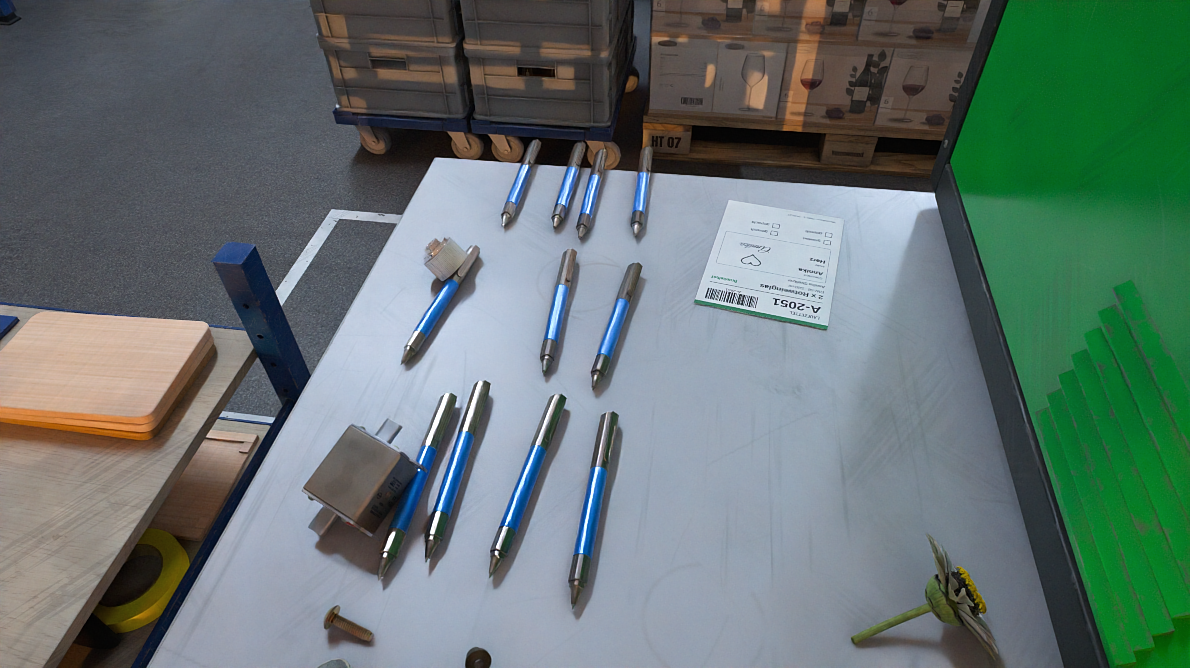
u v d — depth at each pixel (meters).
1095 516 0.366
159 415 0.830
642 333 0.584
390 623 0.426
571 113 2.107
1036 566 0.422
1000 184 0.532
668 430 0.517
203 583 0.446
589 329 0.589
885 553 0.449
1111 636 0.341
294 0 3.264
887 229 0.669
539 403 0.537
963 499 0.474
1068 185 0.433
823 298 0.606
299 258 2.003
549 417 0.513
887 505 0.472
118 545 0.739
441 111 2.171
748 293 0.612
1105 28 0.409
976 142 0.588
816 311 0.596
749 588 0.435
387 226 2.095
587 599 0.433
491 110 2.142
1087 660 0.363
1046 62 0.478
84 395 0.831
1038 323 0.453
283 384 0.967
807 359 0.561
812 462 0.496
